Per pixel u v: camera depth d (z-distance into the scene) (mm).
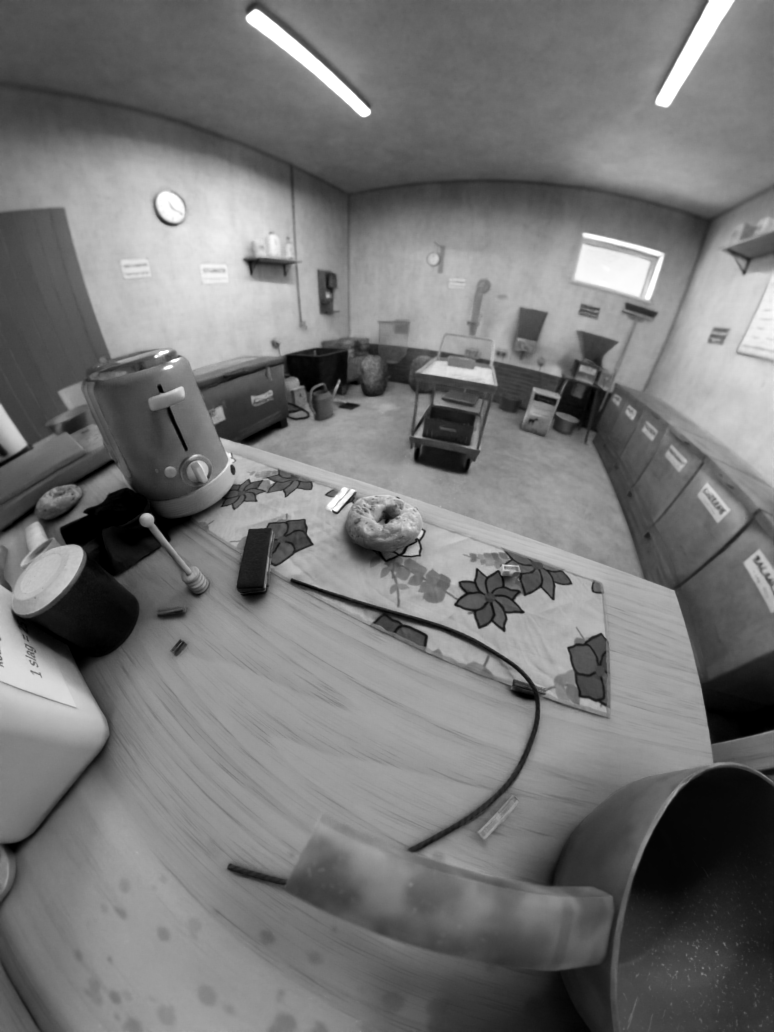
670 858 69
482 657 210
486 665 204
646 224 1496
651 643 207
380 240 2828
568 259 2136
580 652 208
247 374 1938
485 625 233
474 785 135
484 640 222
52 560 141
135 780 108
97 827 75
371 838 66
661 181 999
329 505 348
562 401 3227
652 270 1839
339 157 1629
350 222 2768
